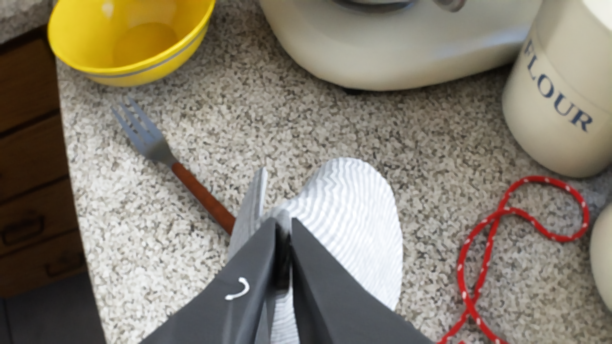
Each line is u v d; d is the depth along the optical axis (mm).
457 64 420
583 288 359
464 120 429
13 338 1200
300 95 438
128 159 410
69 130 423
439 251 376
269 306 108
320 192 147
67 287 1275
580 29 287
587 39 285
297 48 428
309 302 94
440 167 408
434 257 374
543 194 397
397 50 416
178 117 428
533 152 401
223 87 442
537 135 385
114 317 350
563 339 342
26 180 788
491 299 358
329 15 434
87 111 432
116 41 459
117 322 349
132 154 412
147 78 397
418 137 420
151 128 415
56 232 974
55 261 1079
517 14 440
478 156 413
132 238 379
